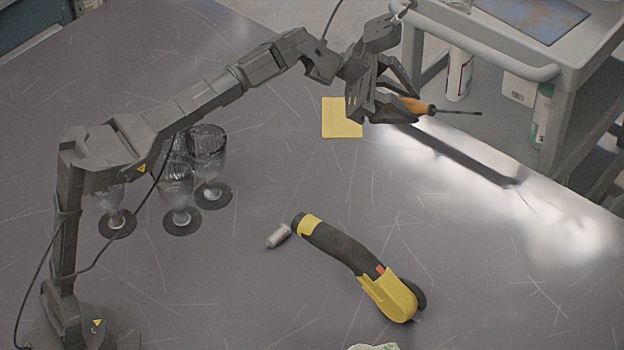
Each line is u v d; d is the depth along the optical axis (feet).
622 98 6.696
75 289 4.807
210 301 4.737
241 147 5.587
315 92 5.949
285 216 5.163
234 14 6.622
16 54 8.340
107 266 4.921
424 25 5.591
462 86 6.784
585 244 4.943
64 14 8.710
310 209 5.198
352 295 4.744
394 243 4.996
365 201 5.232
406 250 4.957
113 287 4.814
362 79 4.008
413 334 4.552
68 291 4.004
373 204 5.213
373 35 3.812
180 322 4.641
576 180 7.725
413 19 5.634
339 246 4.463
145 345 4.538
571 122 6.701
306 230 4.556
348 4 10.669
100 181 3.566
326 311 4.674
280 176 5.396
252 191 5.313
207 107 3.796
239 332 4.589
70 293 4.020
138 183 5.383
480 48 5.383
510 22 5.898
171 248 5.008
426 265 4.876
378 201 5.229
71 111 5.881
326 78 3.931
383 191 5.286
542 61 5.487
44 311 4.375
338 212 5.175
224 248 5.001
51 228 5.133
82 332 4.282
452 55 6.576
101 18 6.648
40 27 8.539
